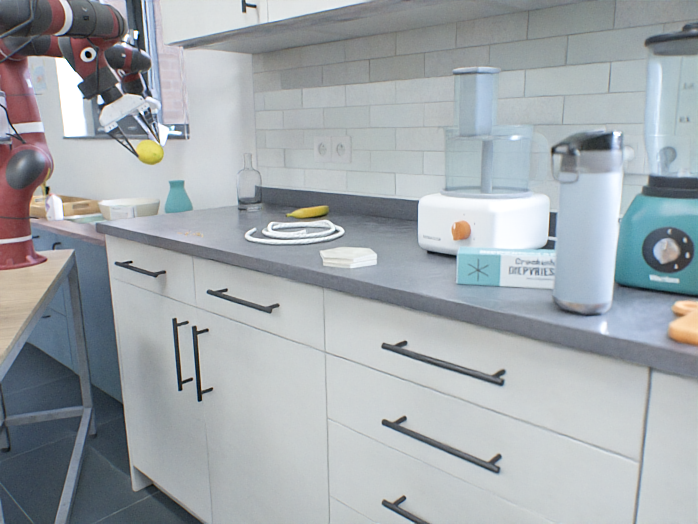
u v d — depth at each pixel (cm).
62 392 274.3
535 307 87.2
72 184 338.1
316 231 155.2
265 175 215.4
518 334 84.3
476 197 115.4
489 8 135.0
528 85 141.0
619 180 79.4
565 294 83.2
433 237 121.6
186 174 253.0
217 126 231.5
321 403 121.6
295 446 130.5
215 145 234.6
